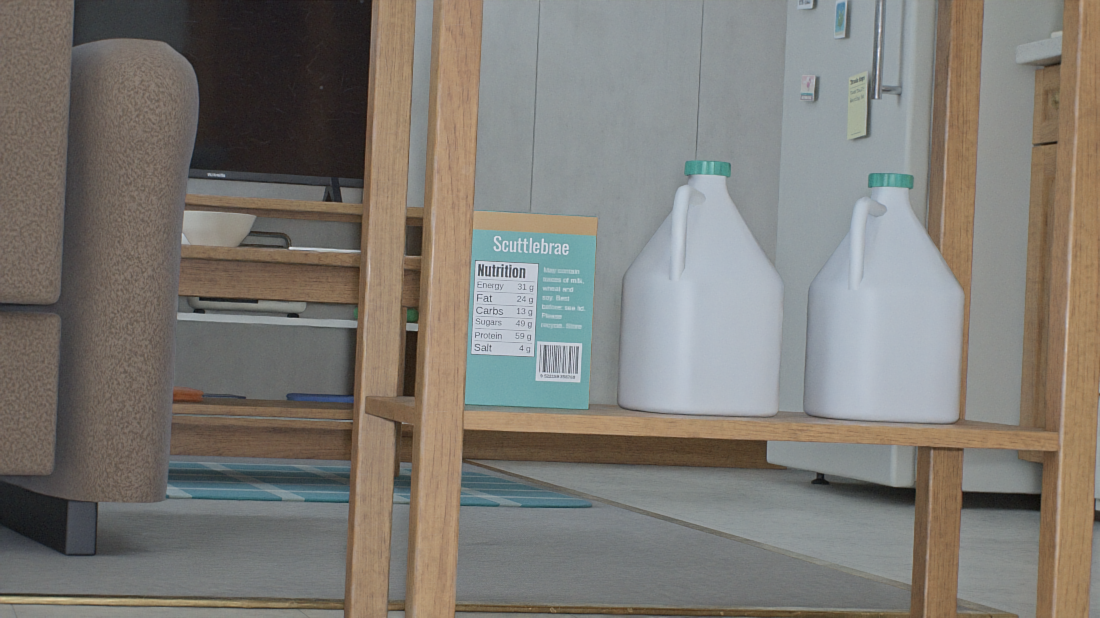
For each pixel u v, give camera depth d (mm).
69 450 3199
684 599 3012
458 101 2336
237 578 3016
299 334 5959
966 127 2801
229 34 5660
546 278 2514
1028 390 5011
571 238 2518
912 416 2567
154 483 3203
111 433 3171
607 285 6153
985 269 5057
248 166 5672
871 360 2558
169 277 3204
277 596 2843
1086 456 2495
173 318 3226
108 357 3168
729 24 6227
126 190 3167
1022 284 5077
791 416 2610
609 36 6152
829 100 5441
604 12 6148
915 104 5018
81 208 3194
